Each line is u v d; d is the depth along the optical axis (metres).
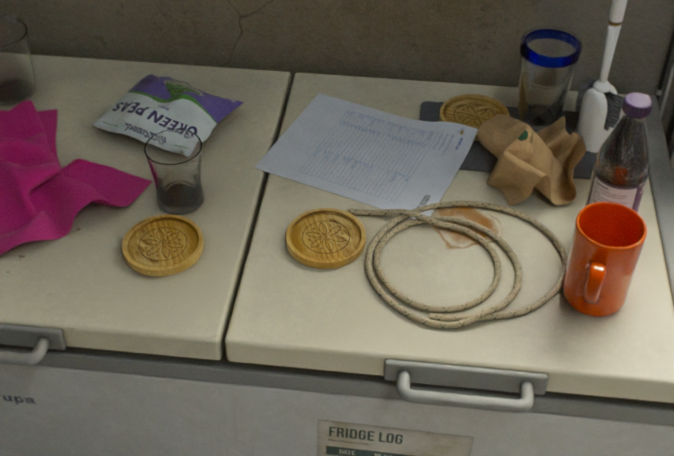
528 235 1.350
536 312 1.244
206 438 1.367
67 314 1.240
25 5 1.722
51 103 1.579
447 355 1.192
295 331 1.220
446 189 1.421
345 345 1.203
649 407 1.213
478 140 1.501
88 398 1.336
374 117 1.552
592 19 1.611
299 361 1.217
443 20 1.645
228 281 1.284
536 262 1.311
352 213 1.377
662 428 1.235
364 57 1.712
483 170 1.452
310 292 1.270
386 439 1.318
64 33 1.752
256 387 1.277
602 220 1.229
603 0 1.586
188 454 1.399
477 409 1.254
